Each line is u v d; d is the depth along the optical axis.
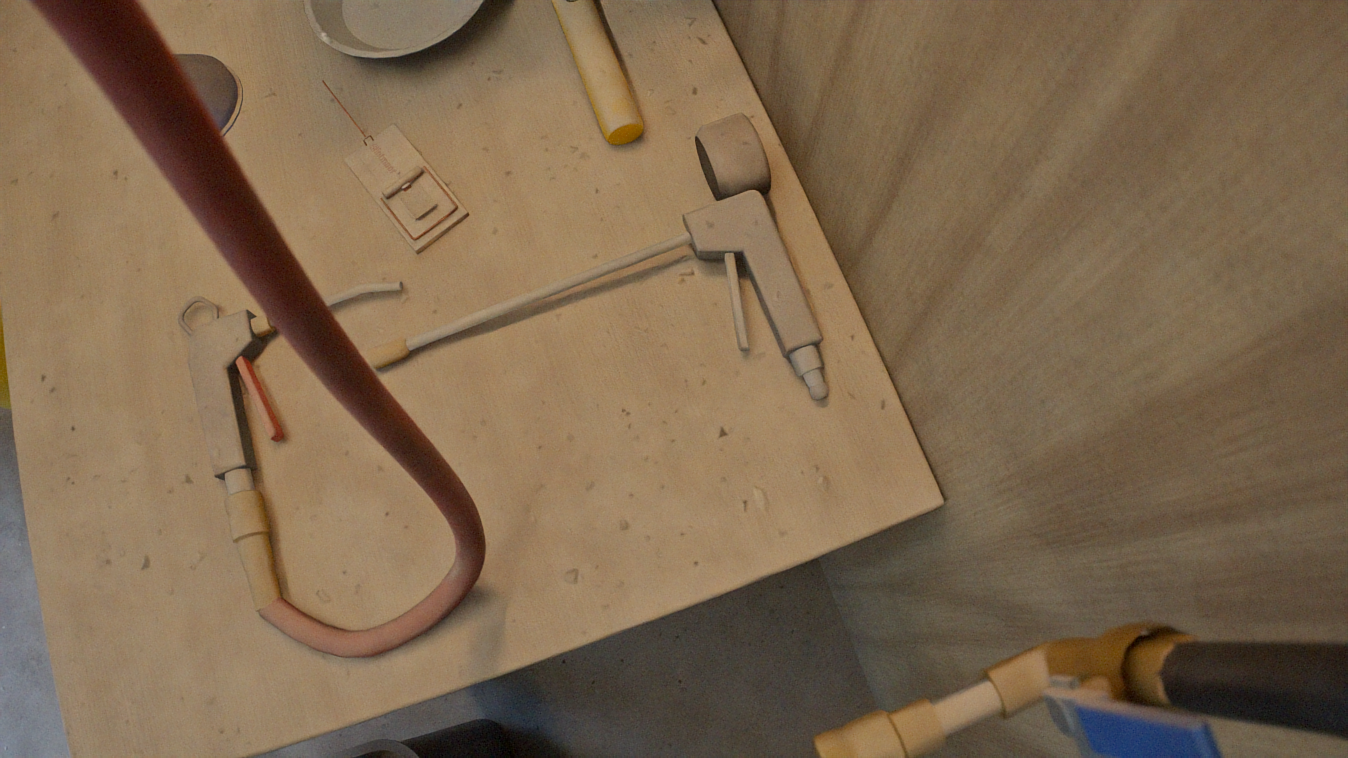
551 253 0.587
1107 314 0.304
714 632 1.371
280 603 0.501
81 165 0.610
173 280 0.581
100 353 0.565
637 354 0.567
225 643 0.509
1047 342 0.355
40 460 0.541
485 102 0.623
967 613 0.577
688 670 1.353
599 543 0.531
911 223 0.451
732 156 0.547
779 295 0.548
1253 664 0.184
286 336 0.251
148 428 0.549
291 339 0.252
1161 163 0.247
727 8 0.630
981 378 0.432
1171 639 0.233
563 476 0.543
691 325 0.573
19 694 1.317
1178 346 0.269
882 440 0.551
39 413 0.551
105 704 0.495
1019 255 0.353
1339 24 0.171
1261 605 0.264
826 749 0.295
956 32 0.336
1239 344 0.240
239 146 0.613
